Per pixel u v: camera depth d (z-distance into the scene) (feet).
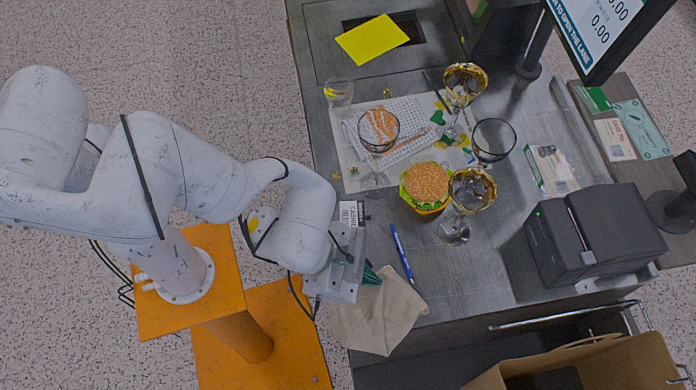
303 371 5.696
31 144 1.628
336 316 3.233
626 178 3.487
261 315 6.000
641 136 3.645
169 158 1.732
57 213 1.576
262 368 5.718
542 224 3.128
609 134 3.657
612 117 3.728
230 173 1.943
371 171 3.692
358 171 3.674
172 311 3.336
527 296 3.243
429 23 4.380
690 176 2.827
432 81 4.034
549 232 3.054
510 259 3.362
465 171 2.973
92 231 1.638
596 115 3.739
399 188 3.625
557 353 3.085
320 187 2.373
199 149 1.845
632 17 2.658
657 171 3.509
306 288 2.796
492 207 3.543
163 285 3.152
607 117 3.729
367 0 4.523
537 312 3.506
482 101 3.976
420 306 3.135
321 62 4.192
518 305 3.217
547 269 3.172
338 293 2.756
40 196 1.561
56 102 1.707
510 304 3.221
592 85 3.057
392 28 4.355
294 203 2.354
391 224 3.458
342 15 4.441
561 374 4.114
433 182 3.360
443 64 4.162
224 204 1.944
